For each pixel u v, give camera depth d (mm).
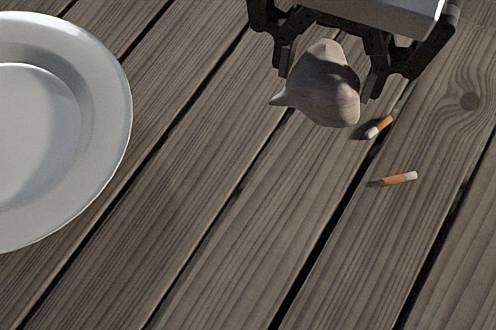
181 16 648
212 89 606
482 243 536
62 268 529
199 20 645
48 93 597
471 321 505
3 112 587
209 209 548
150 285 517
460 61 624
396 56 409
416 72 401
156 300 511
